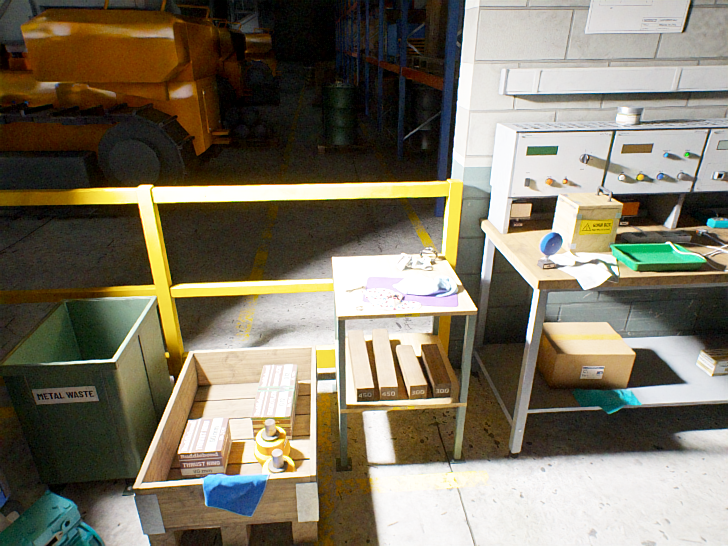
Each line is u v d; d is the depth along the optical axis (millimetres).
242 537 1779
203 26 5734
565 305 2663
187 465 1884
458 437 2123
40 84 5155
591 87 2140
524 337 2730
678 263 1815
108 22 4451
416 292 1953
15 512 1803
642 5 2063
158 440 1830
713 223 2246
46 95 5203
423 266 2169
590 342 2349
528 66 2129
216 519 1724
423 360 2257
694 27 2122
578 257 1946
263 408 2079
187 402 2219
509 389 2341
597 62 2147
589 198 1996
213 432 1952
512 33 2068
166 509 1684
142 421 2053
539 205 2405
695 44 2152
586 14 2063
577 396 2290
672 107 2258
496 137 2207
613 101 2223
